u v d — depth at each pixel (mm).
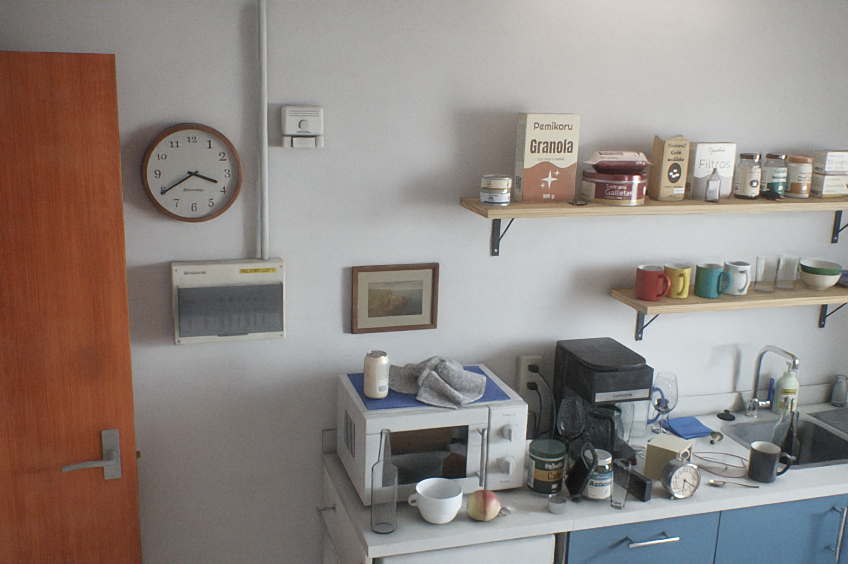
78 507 2363
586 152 2699
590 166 2714
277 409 2616
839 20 2841
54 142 2121
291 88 2395
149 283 2416
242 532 2683
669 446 2560
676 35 2688
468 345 2747
